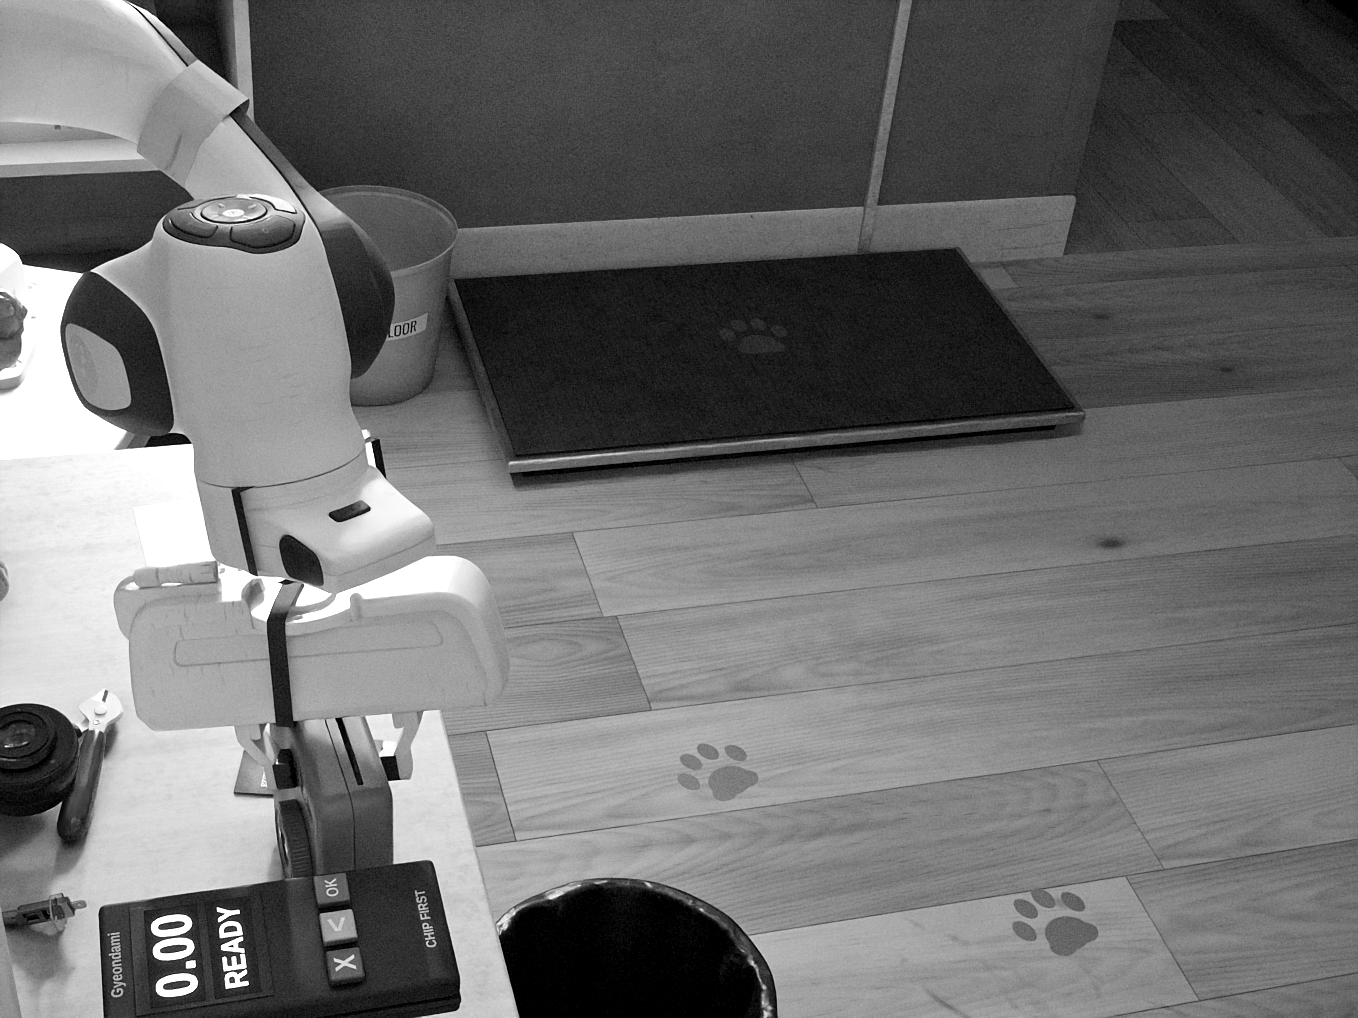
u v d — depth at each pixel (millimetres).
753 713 2394
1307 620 2640
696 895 2148
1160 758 2393
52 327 1740
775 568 2630
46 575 1327
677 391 2860
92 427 1624
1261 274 3423
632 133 3038
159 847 1140
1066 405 2922
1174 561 2721
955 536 2723
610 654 2459
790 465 2827
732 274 3152
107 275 987
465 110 2937
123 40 1062
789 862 2200
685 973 1722
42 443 1600
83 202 2842
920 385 2932
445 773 1209
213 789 1181
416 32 2838
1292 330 3273
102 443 1607
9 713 1133
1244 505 2846
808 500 2762
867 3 3006
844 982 2068
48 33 1039
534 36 2892
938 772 2338
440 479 2725
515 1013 1066
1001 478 2847
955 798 2305
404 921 969
